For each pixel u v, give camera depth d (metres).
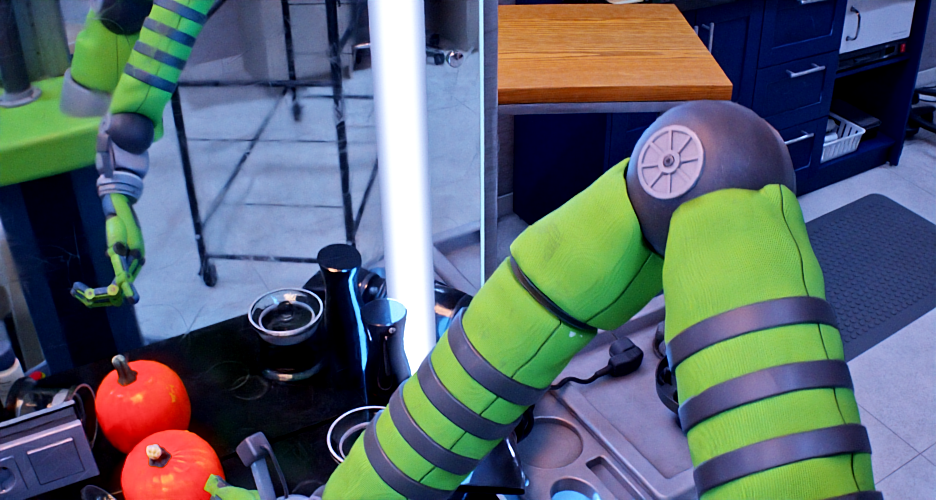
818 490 0.434
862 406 2.434
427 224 1.124
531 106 1.849
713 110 0.531
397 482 0.640
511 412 0.624
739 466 0.453
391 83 1.006
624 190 0.553
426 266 1.154
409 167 1.071
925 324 2.722
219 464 1.030
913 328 2.708
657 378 1.204
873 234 3.142
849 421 0.458
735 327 0.477
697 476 0.485
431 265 1.158
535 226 0.609
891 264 2.985
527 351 0.598
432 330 1.211
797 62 2.946
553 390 1.245
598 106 1.853
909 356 2.599
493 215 1.212
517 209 3.274
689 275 0.503
